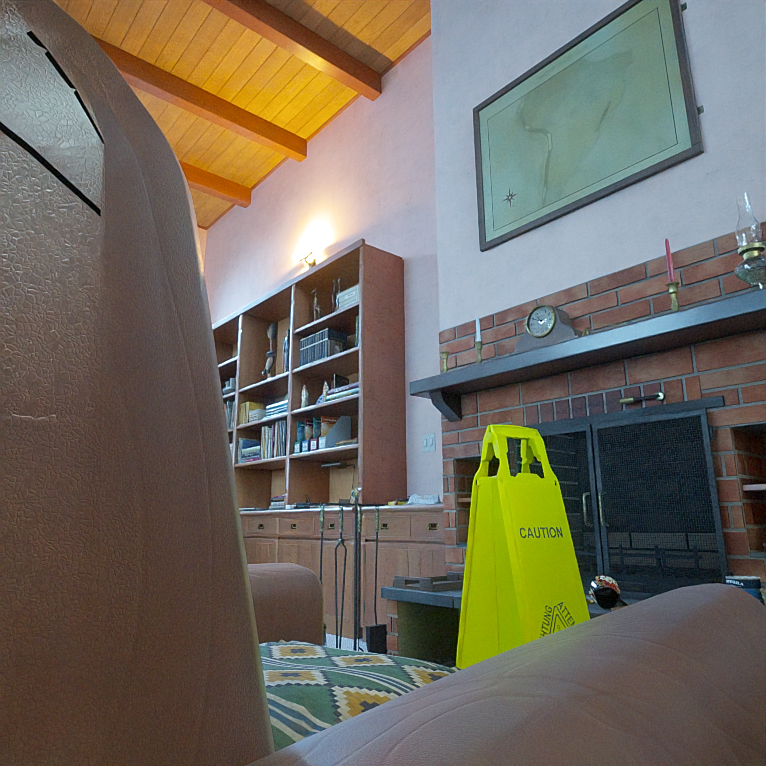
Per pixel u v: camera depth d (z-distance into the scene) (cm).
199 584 18.4
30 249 15.2
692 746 24.1
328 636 357.7
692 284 213.2
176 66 489.5
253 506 517.8
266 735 20.4
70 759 14.0
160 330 18.4
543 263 265.8
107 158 17.2
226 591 19.6
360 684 52.3
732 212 206.5
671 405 211.0
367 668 58.9
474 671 27.0
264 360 552.8
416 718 19.6
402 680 55.5
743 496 191.5
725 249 205.7
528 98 286.8
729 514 192.5
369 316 404.3
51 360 15.1
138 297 17.5
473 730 18.5
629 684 25.5
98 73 18.6
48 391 14.9
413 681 55.9
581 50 266.7
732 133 210.7
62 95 16.5
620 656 28.6
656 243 226.2
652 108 235.2
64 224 15.9
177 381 19.0
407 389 412.6
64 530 14.7
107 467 15.8
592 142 254.5
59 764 13.9
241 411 522.7
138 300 17.5
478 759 16.8
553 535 166.7
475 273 297.3
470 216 306.4
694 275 212.5
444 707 20.6
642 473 266.8
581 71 264.8
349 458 445.3
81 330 15.8
